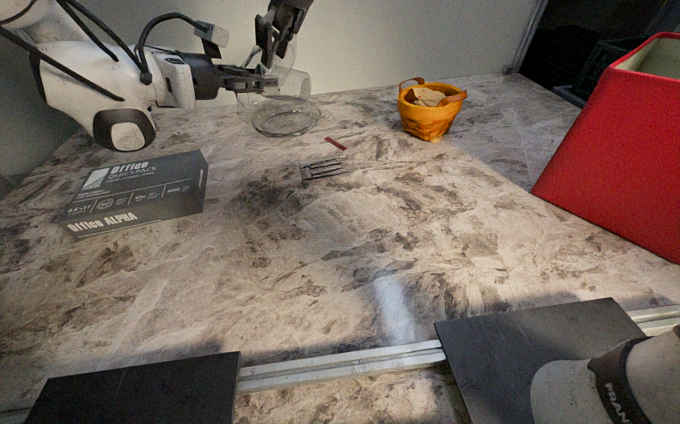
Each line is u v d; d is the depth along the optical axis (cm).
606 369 25.4
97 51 36.0
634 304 44.6
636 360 23.2
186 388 37.6
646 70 57.0
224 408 35.7
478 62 111.4
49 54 33.5
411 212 62.6
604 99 45.6
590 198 54.3
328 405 38.1
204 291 52.1
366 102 104.3
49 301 53.0
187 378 38.5
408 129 84.6
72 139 100.5
